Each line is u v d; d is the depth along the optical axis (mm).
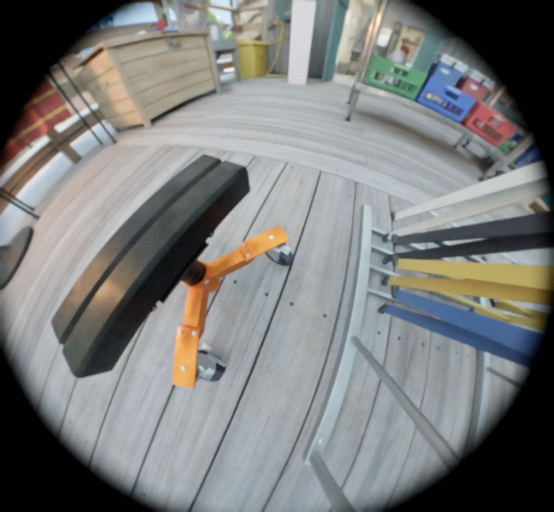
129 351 264
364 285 315
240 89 1261
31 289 300
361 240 372
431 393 212
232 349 281
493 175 633
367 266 336
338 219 429
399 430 185
